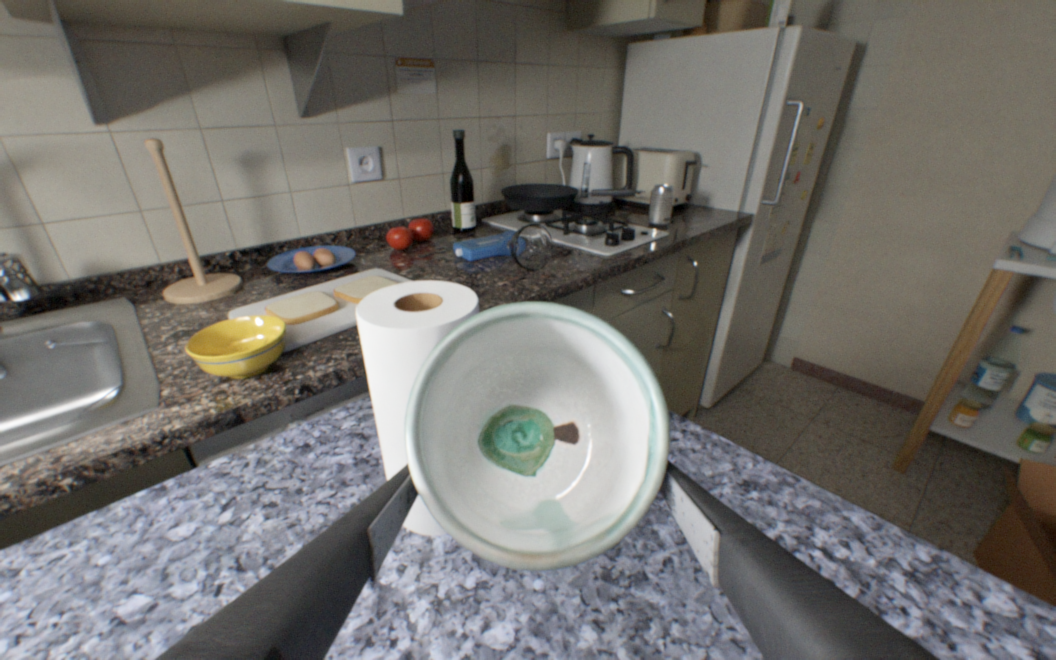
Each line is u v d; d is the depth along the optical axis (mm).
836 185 1910
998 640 339
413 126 1242
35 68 762
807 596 79
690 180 1536
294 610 79
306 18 767
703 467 502
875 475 1636
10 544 495
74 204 849
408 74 1181
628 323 1251
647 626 351
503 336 172
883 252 1862
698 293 1499
